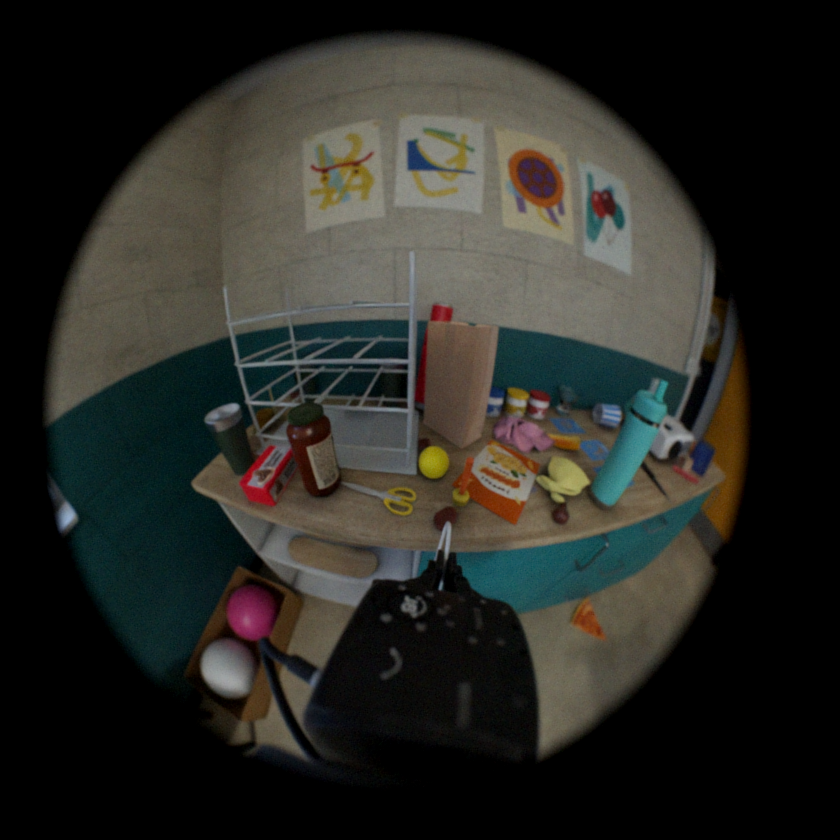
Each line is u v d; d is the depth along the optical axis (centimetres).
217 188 39.8
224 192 43.0
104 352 20.1
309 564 56.0
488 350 43.6
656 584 43.3
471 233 49.6
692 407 75.2
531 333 60.8
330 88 23.3
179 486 48.2
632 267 39.1
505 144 31.8
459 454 48.7
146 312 31.9
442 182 42.7
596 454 44.0
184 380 51.5
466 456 48.0
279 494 36.0
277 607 62.9
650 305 42.6
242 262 58.3
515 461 44.7
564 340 59.4
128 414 30.0
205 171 30.4
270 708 28.2
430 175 42.0
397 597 9.5
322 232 53.5
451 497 37.5
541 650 48.3
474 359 40.8
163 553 35.4
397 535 30.8
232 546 70.4
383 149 38.5
